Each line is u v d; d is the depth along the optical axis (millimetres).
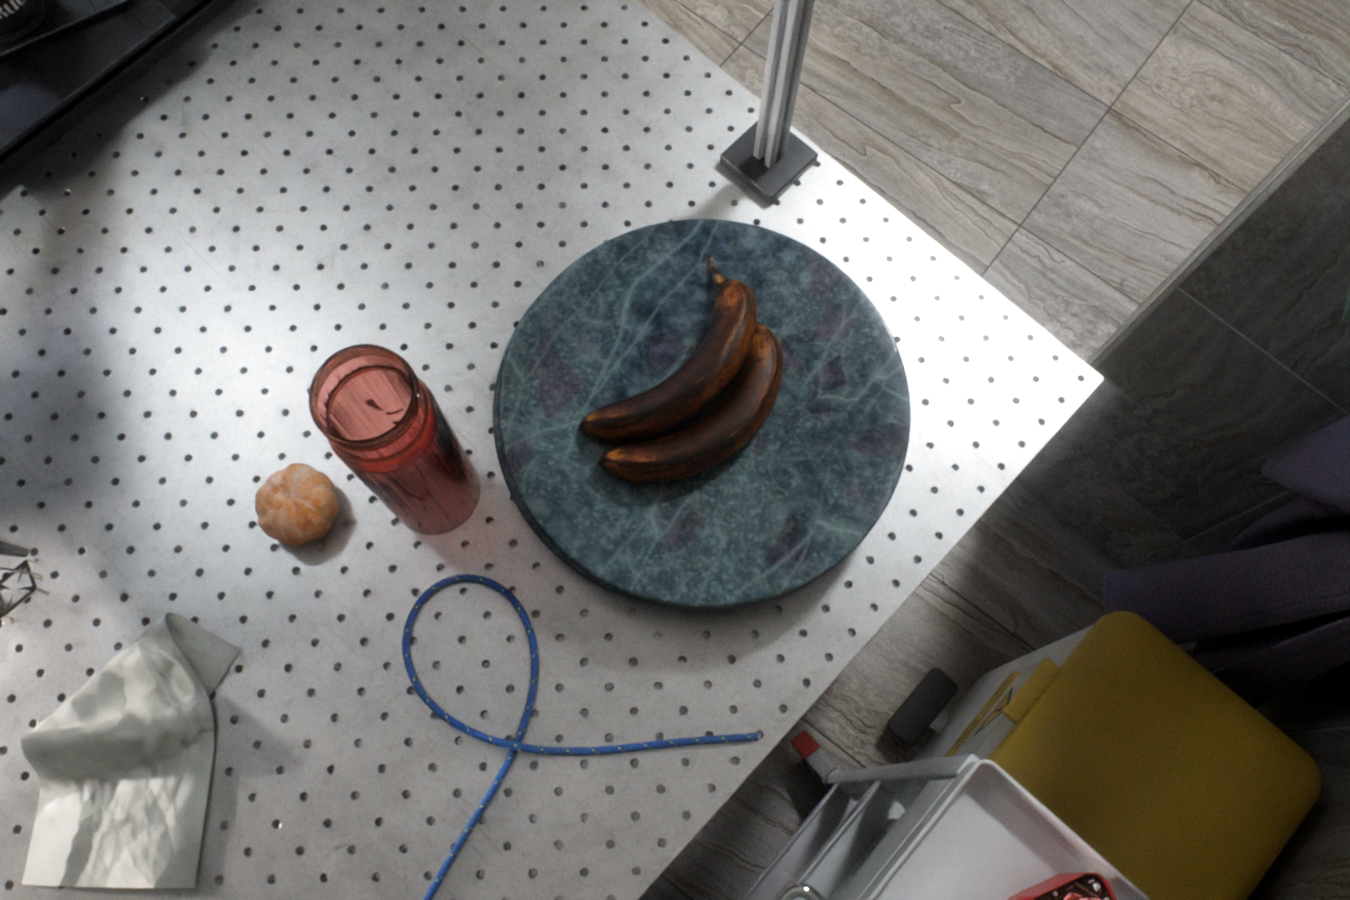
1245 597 1247
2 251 926
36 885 777
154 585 842
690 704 818
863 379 839
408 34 994
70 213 937
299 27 996
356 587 842
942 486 871
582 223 942
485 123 967
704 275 864
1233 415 1265
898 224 941
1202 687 1193
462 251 929
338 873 781
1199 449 1363
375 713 814
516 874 782
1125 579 1488
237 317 909
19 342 901
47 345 900
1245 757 1169
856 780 1329
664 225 877
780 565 794
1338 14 2081
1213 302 1149
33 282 917
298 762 803
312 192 945
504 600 840
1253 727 1181
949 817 863
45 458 872
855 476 815
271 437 878
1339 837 1127
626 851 787
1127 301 1897
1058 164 1978
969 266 1915
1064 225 1941
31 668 822
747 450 821
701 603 785
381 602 839
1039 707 1190
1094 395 1441
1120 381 1375
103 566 846
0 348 899
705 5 2075
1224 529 1458
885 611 840
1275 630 1310
